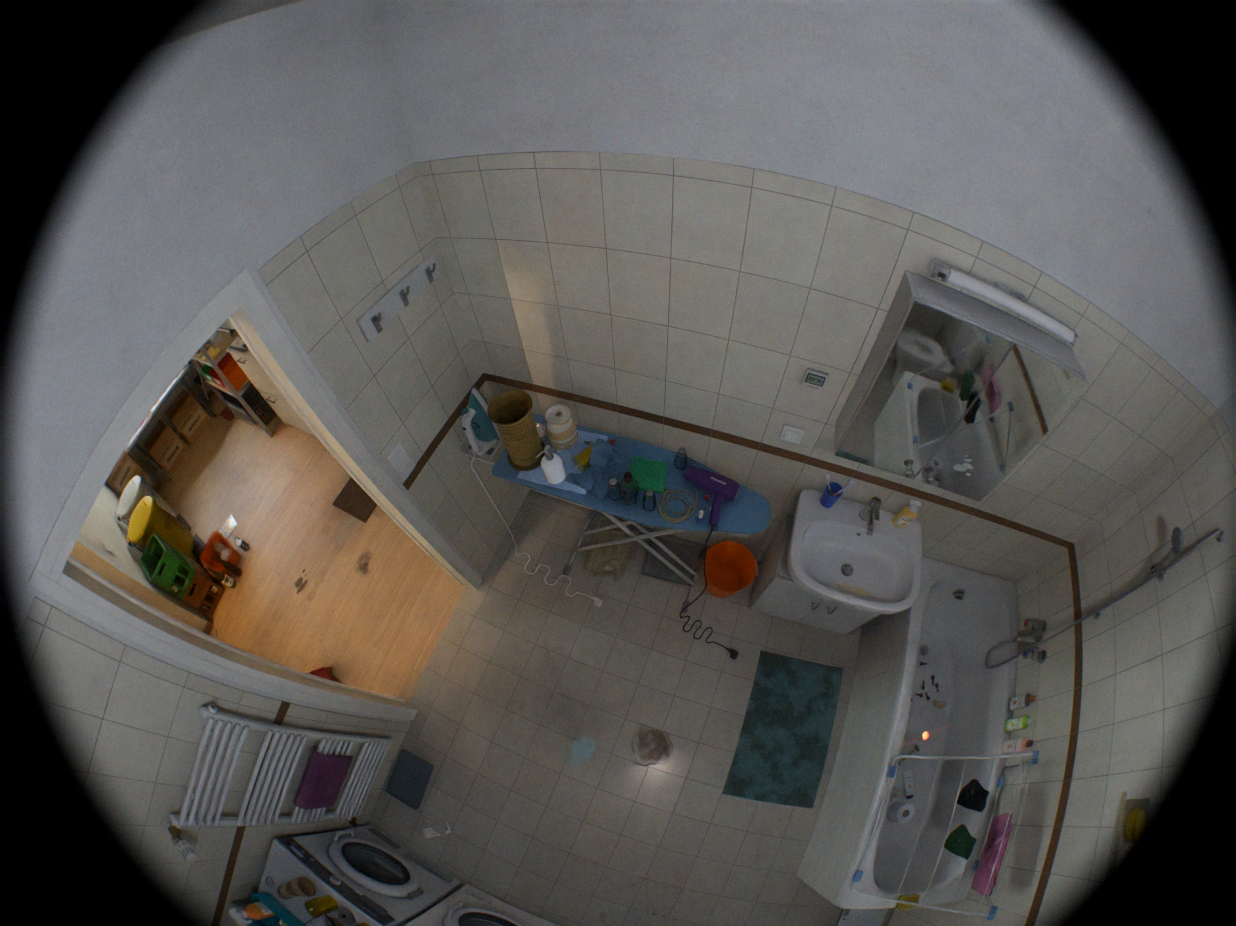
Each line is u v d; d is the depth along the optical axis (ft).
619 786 5.784
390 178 3.343
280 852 2.679
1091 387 2.545
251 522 8.701
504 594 7.770
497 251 4.279
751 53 1.999
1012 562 5.068
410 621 7.433
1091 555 3.618
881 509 5.426
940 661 6.063
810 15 1.583
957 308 2.592
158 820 1.303
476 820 5.361
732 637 7.181
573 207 3.576
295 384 3.188
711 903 4.437
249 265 2.338
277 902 2.119
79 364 1.078
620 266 3.975
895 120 1.982
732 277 3.647
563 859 5.018
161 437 9.035
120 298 1.284
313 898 2.379
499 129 3.069
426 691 6.670
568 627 7.398
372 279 3.700
